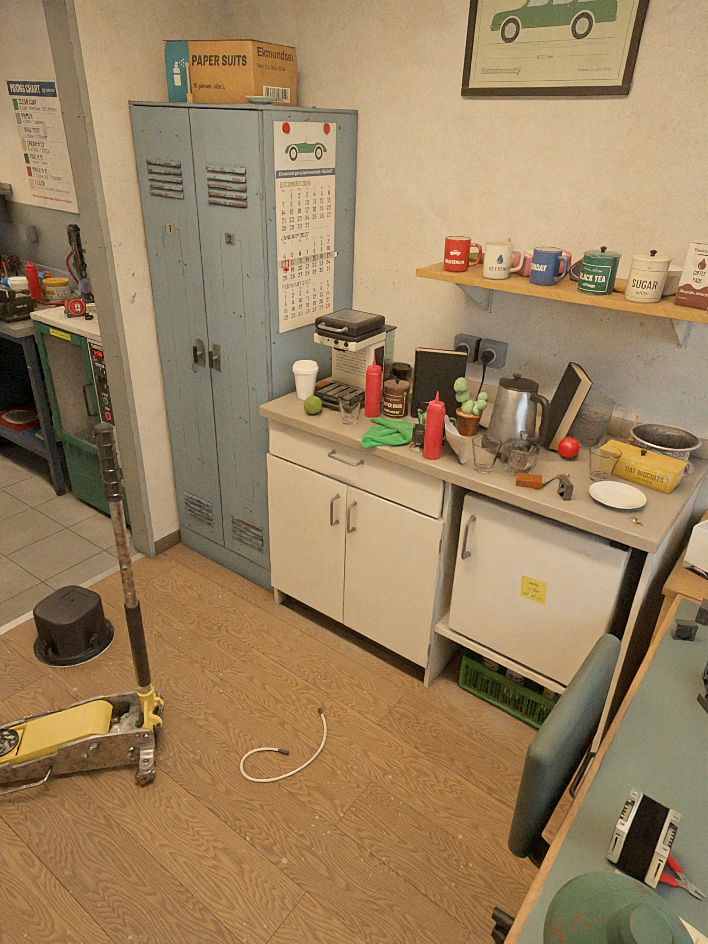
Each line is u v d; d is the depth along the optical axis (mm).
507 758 2102
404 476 2022
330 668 2419
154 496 2898
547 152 1961
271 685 2340
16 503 3381
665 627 1562
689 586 1702
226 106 1992
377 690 2332
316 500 2310
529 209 2050
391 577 2223
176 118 2131
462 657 2488
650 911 566
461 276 1944
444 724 2211
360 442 2053
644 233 1885
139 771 1959
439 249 2281
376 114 2242
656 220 1855
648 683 1401
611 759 1232
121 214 2364
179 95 2223
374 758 2086
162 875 1759
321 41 2269
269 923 1663
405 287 2418
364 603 2358
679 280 1748
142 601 2726
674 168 1787
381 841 1852
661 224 1852
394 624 2302
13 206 3784
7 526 3193
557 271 1839
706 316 1600
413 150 2209
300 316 2350
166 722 2189
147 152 2267
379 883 1753
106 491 1650
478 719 2234
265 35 2392
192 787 1983
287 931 1648
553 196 1995
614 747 1255
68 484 3567
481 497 1926
